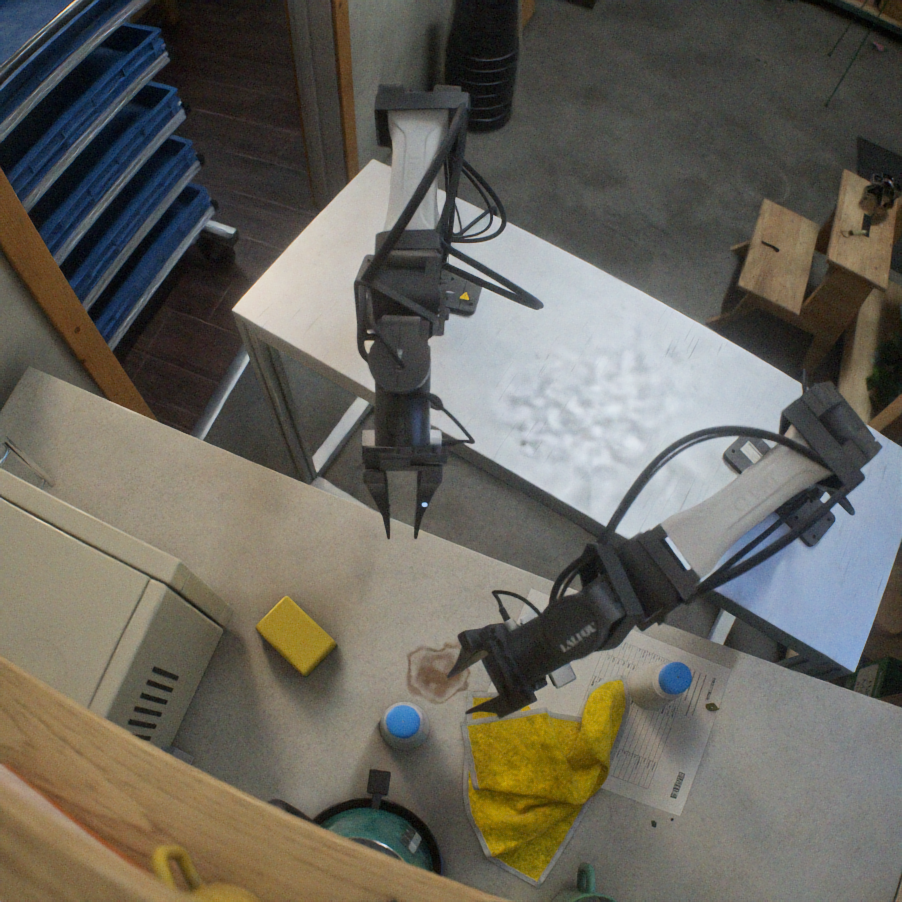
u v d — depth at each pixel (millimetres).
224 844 472
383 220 1246
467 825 861
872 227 1814
